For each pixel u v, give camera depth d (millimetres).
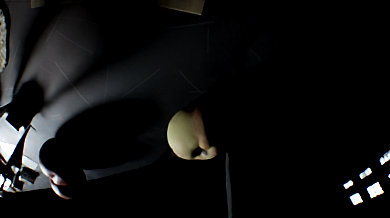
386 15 164
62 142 191
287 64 213
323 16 164
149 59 164
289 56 203
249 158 2084
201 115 175
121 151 262
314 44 196
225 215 1322
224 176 1613
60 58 128
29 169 244
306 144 1546
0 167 73
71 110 177
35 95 141
